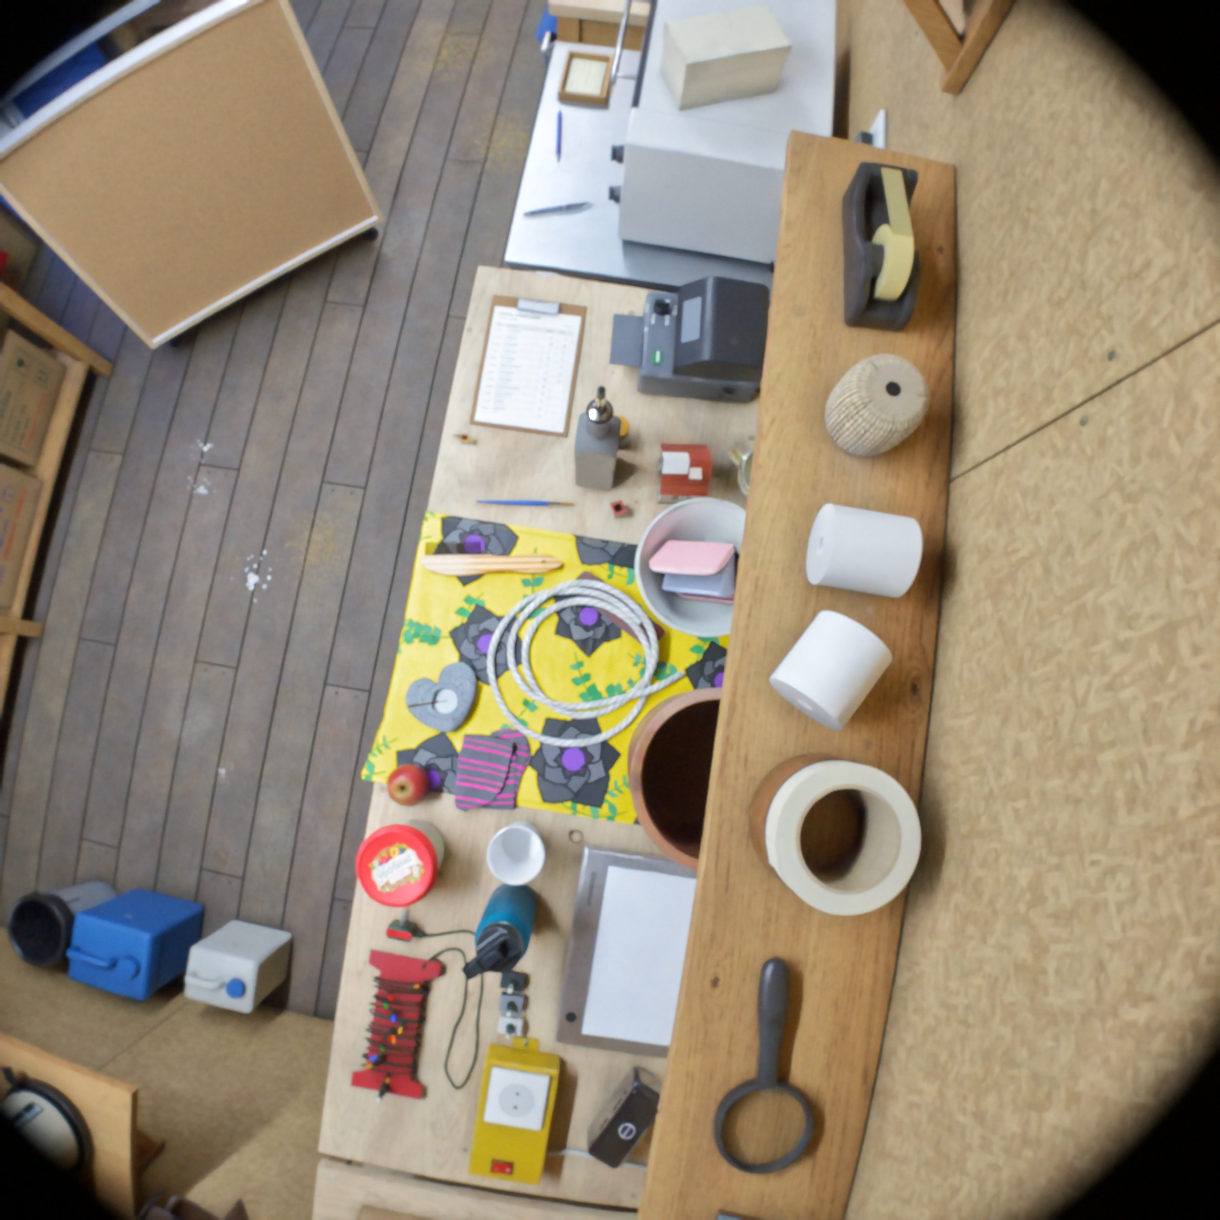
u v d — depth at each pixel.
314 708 1.925
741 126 1.005
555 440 1.098
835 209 0.633
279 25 1.353
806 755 0.554
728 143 1.000
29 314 1.669
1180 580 0.322
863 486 0.595
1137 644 0.347
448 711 1.025
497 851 0.972
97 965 1.513
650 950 0.973
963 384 0.594
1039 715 0.425
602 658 1.051
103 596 1.960
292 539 1.988
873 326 0.610
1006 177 0.542
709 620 0.954
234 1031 1.629
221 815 1.880
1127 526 0.367
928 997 0.486
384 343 2.074
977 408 0.564
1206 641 0.299
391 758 1.028
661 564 0.919
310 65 1.461
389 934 0.962
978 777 0.483
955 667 0.543
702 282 1.004
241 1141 1.220
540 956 0.992
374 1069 0.943
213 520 1.994
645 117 1.005
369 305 2.091
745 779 0.561
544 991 0.986
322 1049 1.642
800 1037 0.533
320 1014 1.810
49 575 1.967
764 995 0.523
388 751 1.028
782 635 0.577
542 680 1.046
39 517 1.869
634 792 0.804
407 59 2.226
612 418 0.870
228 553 1.981
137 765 1.895
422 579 1.062
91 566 1.972
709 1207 0.512
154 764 1.897
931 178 0.641
